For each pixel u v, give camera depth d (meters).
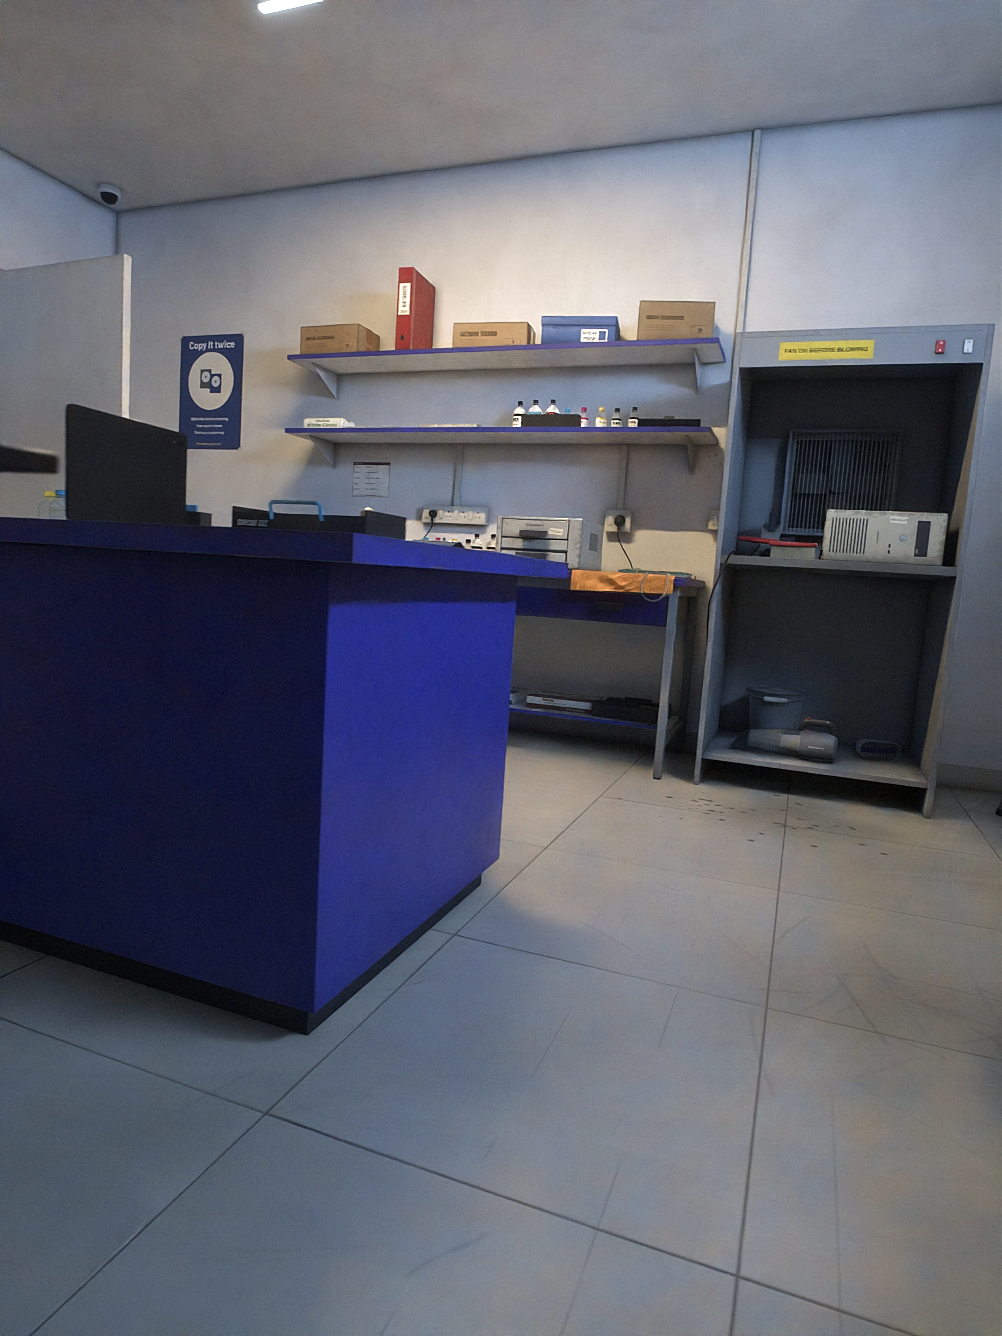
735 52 2.762
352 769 1.209
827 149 3.147
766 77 2.886
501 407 3.725
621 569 3.407
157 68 3.061
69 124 3.504
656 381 3.467
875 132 3.082
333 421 3.826
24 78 3.168
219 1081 1.102
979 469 3.070
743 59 2.796
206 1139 0.988
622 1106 1.106
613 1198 0.937
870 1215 0.933
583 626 3.686
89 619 1.260
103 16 2.771
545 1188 0.946
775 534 3.131
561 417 3.375
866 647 3.253
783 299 3.258
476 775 1.692
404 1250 0.844
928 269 3.065
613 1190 0.949
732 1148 1.035
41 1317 0.738
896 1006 1.429
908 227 3.075
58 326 3.642
